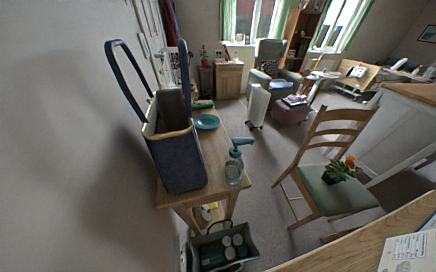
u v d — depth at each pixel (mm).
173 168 268
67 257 120
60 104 143
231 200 491
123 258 200
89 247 147
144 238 277
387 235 332
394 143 973
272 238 947
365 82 2735
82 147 165
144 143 378
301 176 822
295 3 2116
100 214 174
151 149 230
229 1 1834
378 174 1104
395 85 947
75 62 173
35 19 122
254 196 1192
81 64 183
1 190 84
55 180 125
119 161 242
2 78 92
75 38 177
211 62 2476
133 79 373
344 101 3058
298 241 935
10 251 81
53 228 114
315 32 2470
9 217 85
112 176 215
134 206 264
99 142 199
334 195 718
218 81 2440
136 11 476
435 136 764
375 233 336
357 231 342
